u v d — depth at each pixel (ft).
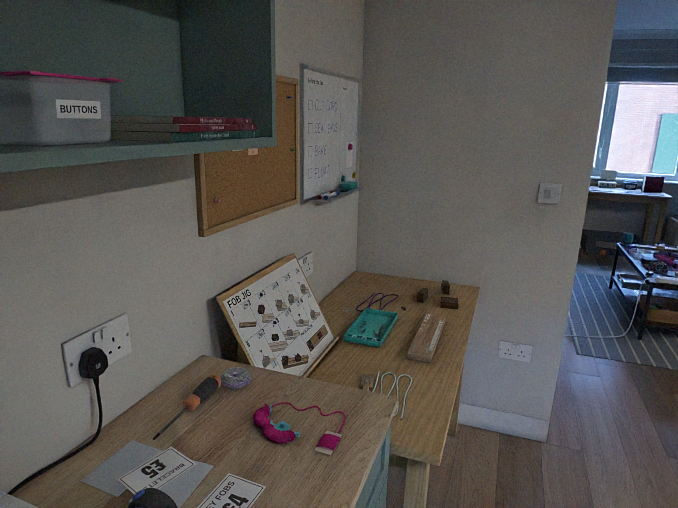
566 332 11.301
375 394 3.333
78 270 2.621
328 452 2.708
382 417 3.073
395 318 5.612
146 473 2.518
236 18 2.946
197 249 3.646
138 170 2.966
